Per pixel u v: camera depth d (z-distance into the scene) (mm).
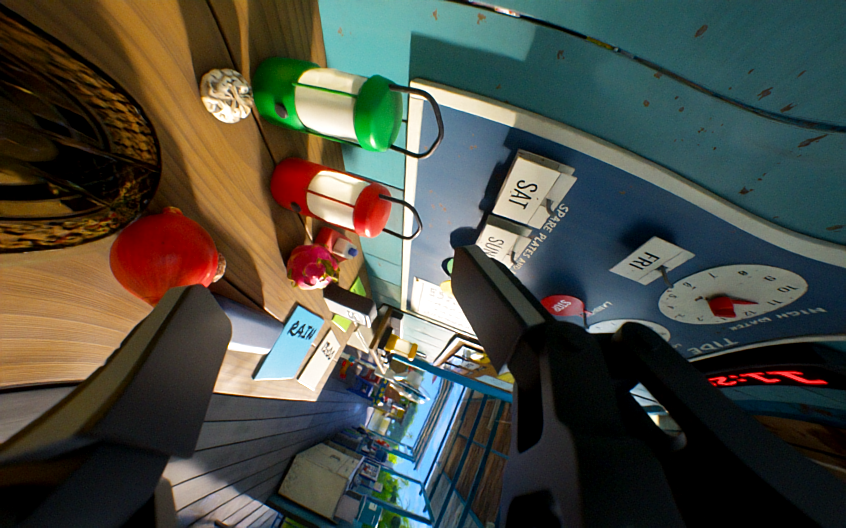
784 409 697
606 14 160
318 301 496
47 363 125
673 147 217
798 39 138
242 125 204
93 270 130
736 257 262
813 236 220
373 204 258
